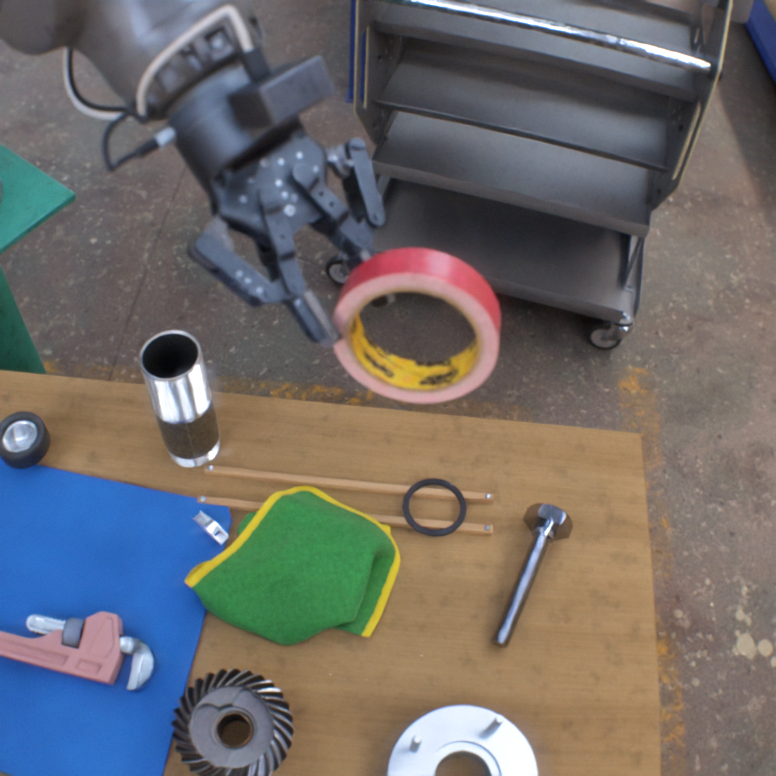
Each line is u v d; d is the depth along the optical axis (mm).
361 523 783
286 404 889
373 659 729
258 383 1890
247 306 2026
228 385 1883
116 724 671
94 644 692
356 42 1425
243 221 479
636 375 1959
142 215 2208
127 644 696
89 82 2607
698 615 1598
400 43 1778
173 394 733
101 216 2202
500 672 726
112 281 2058
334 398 1876
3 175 1074
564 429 887
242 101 413
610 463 864
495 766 654
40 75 2639
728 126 2639
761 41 2762
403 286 486
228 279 482
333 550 759
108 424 862
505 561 793
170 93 443
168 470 833
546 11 1605
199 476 831
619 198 1801
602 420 1876
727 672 1524
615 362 1979
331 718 694
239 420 874
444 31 1522
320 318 500
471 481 844
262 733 649
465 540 804
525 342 2001
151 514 797
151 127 2451
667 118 1755
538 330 2026
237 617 728
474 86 1772
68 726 665
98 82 2606
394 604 762
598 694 715
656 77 1478
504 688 717
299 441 862
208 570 736
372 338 1984
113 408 874
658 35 1587
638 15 1635
